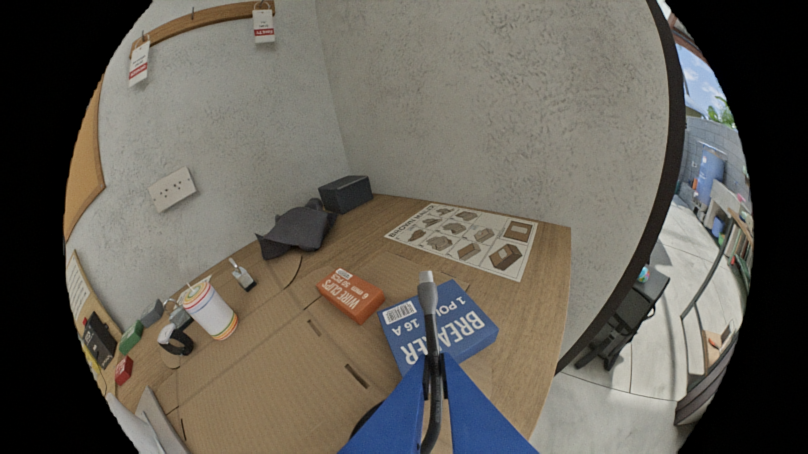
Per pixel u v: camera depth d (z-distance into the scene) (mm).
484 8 191
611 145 194
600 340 626
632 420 265
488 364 141
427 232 355
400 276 261
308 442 95
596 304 319
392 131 475
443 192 474
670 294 627
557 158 269
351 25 349
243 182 420
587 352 676
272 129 441
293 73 422
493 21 201
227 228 410
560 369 471
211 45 205
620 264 253
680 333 386
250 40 281
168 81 160
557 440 399
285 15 308
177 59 148
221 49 234
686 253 762
